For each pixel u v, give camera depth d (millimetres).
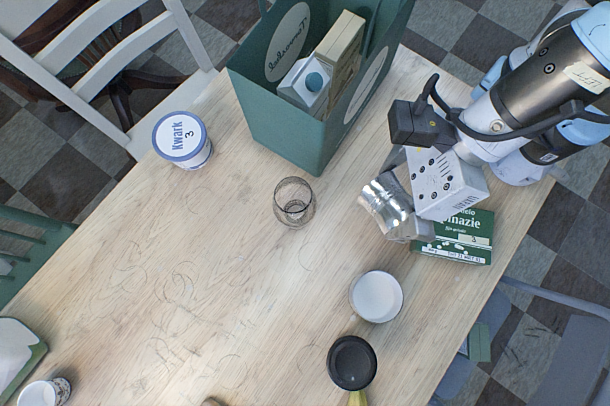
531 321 1386
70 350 657
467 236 667
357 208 727
